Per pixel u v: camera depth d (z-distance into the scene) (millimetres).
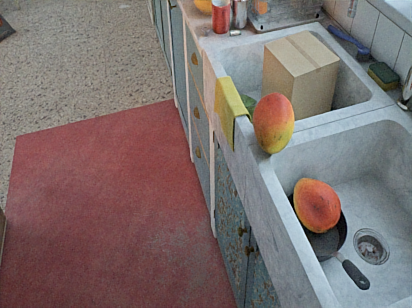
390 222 1065
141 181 2232
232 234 1521
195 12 1584
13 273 1846
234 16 1448
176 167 2301
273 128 911
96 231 2000
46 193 2187
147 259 1880
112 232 1994
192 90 1894
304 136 1026
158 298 1741
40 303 1739
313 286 736
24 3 3951
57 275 1833
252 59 1416
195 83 1781
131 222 2034
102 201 2137
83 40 3390
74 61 3154
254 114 971
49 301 1745
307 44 1296
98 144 2458
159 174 2266
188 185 2201
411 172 1039
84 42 3365
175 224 2018
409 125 1045
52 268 1859
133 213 2074
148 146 2433
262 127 926
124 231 1996
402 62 1161
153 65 3082
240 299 1556
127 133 2524
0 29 3421
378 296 921
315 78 1217
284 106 930
